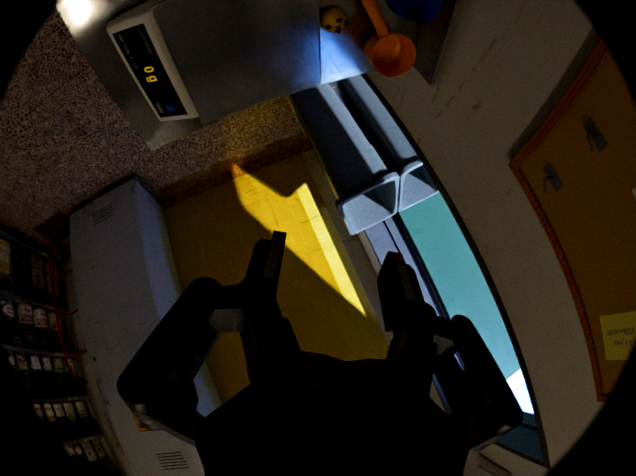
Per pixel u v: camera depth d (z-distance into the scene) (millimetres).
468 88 536
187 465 1096
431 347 97
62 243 1894
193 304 99
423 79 674
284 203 2109
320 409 69
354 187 1222
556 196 401
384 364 96
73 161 1348
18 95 763
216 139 1847
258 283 113
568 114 312
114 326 1364
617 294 288
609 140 251
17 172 1094
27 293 1481
